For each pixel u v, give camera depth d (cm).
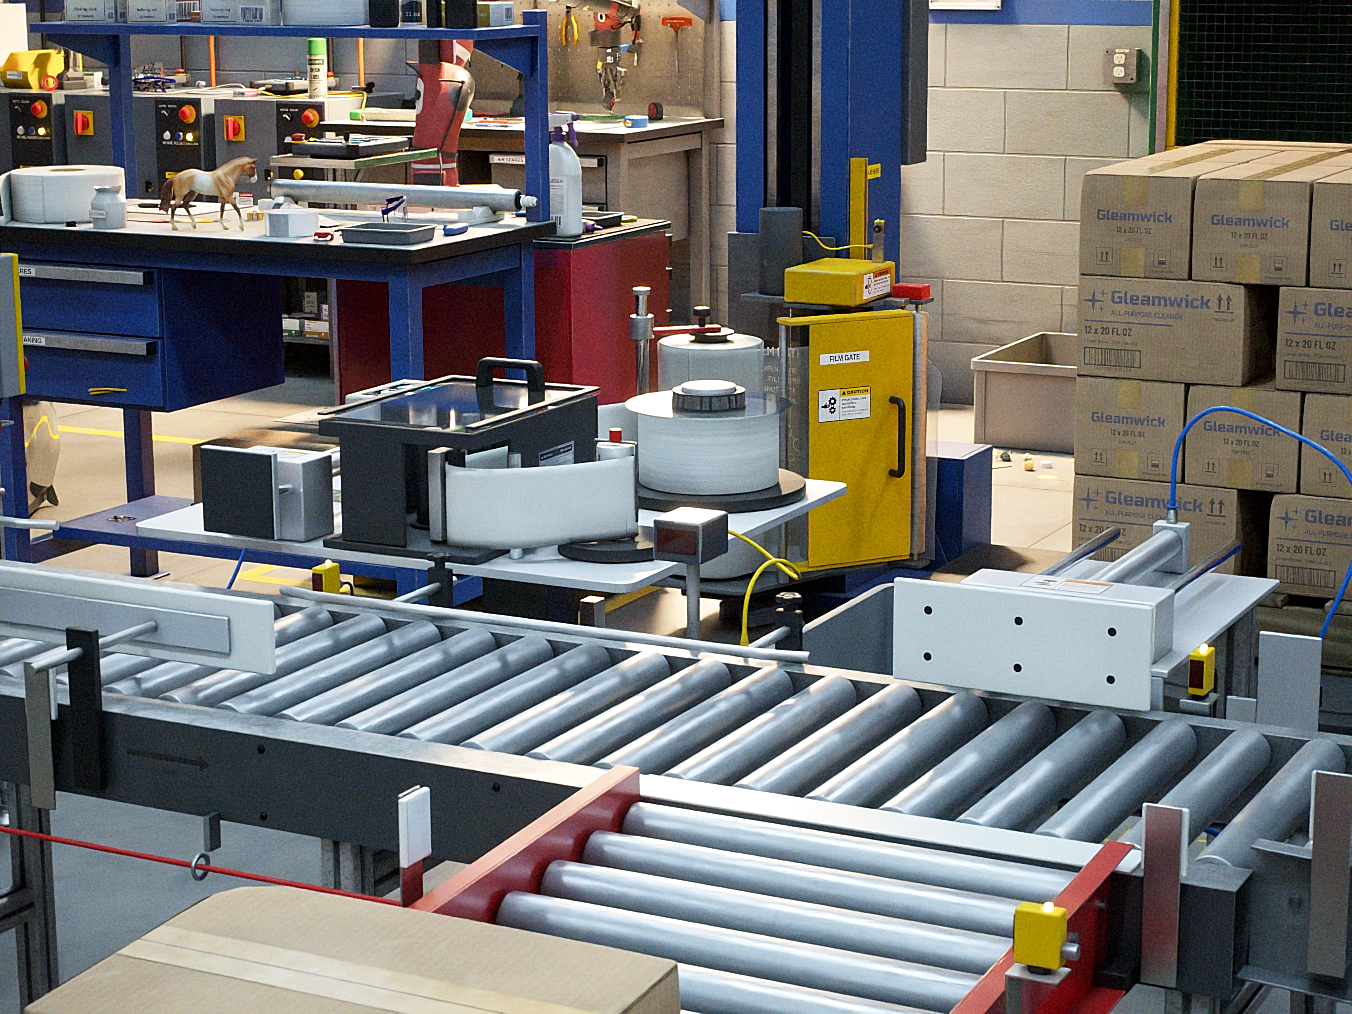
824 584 614.6
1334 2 780.4
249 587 633.9
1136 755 264.0
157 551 644.8
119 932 416.3
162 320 570.9
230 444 594.9
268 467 336.8
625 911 227.3
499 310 601.0
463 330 606.4
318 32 564.0
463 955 170.3
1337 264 515.2
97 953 407.8
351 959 170.3
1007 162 846.8
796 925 225.8
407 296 538.7
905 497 582.9
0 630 303.0
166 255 565.3
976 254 857.5
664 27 889.0
